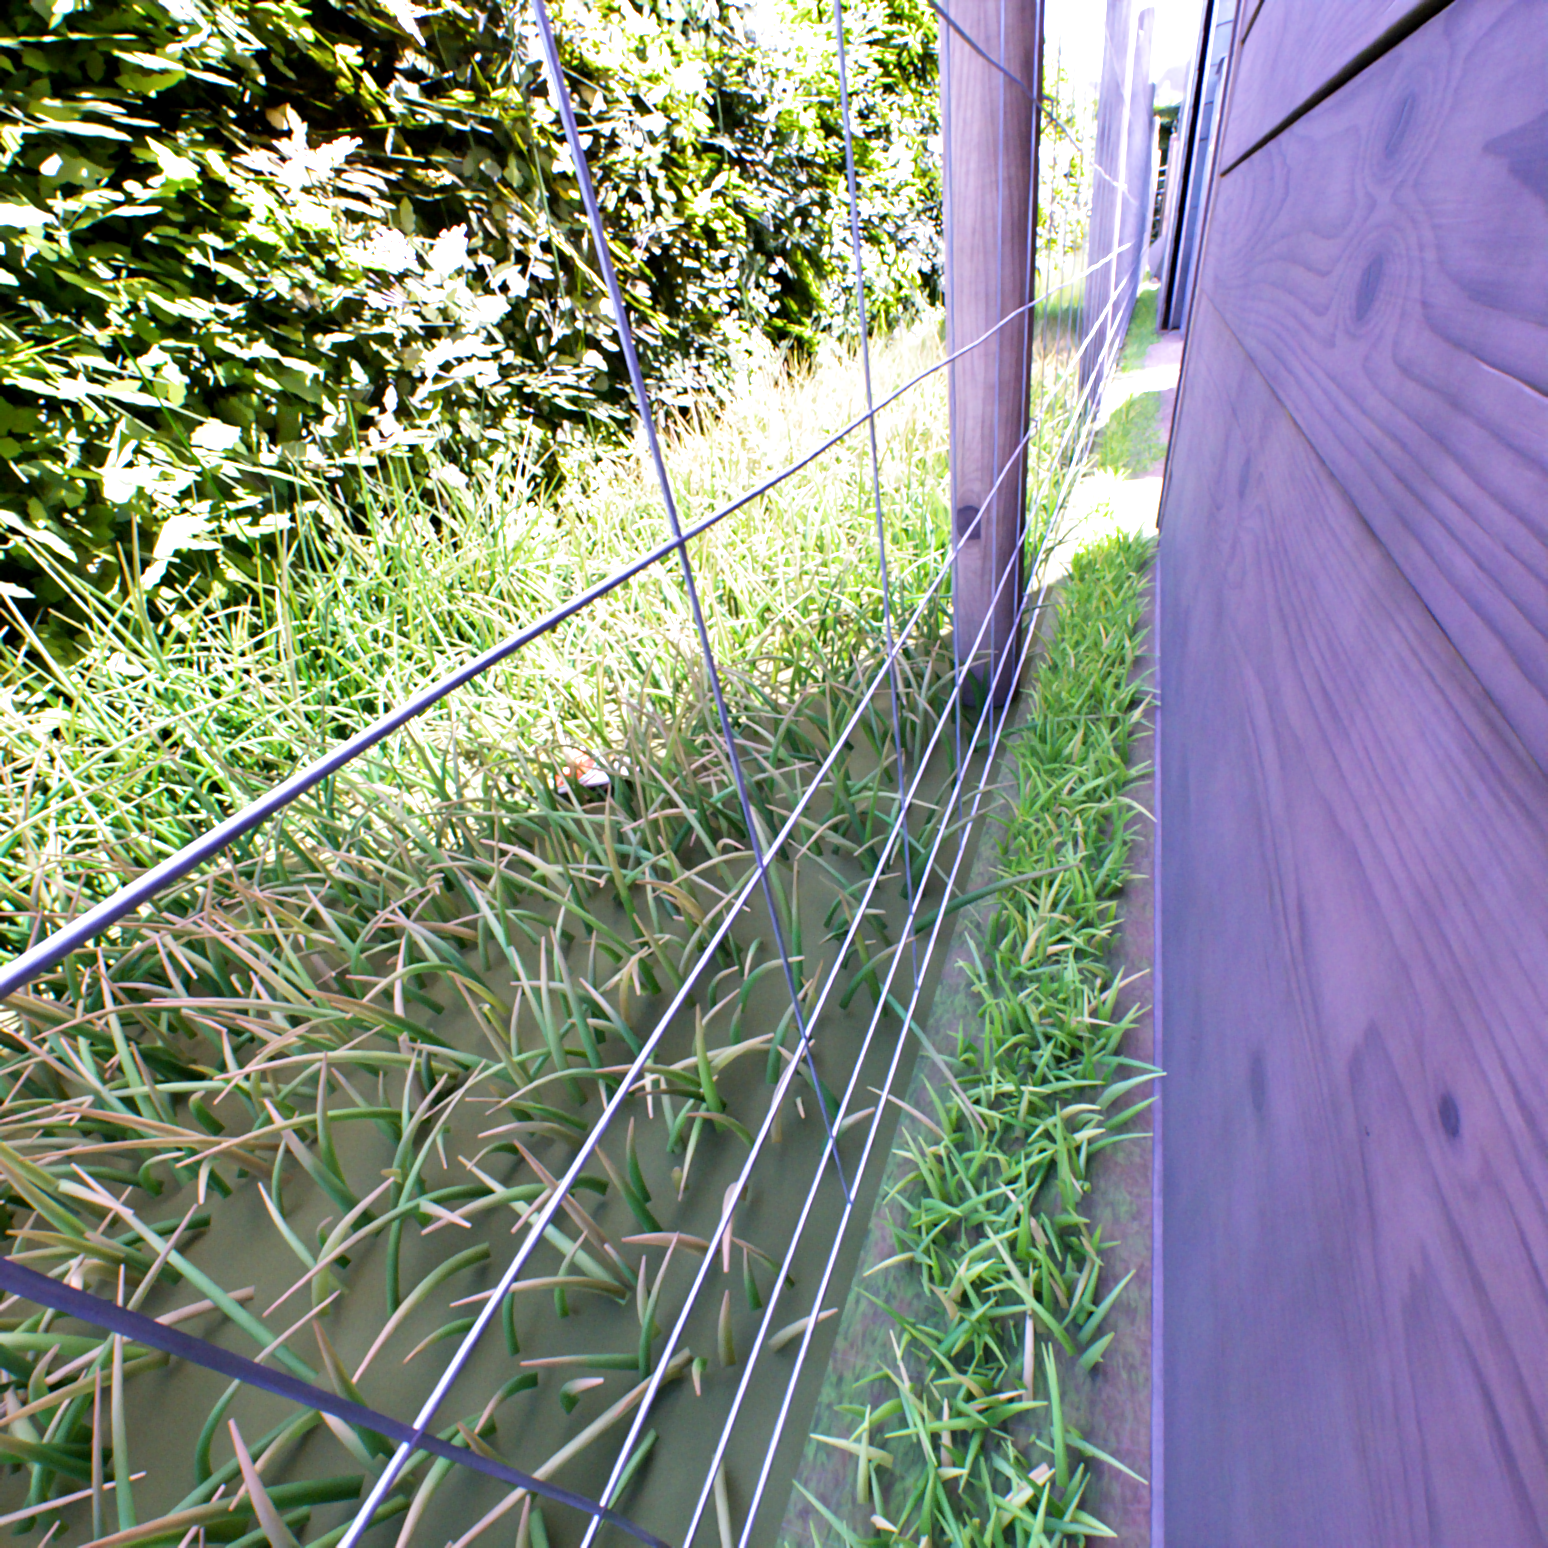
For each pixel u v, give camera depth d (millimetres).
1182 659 592
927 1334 357
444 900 702
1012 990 515
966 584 769
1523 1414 92
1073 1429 301
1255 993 249
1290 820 227
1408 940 141
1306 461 275
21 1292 68
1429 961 132
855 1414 317
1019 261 583
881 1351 355
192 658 1040
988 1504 304
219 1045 577
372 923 576
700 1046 418
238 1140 403
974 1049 477
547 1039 498
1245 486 399
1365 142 246
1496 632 120
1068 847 601
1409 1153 129
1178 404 1055
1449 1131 118
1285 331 334
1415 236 185
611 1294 391
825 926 607
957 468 704
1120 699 752
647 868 623
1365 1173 144
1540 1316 92
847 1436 331
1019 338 618
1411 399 171
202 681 950
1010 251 577
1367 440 198
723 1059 464
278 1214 435
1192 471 746
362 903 711
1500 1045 108
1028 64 512
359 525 1323
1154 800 655
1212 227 883
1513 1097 104
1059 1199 395
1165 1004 446
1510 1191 101
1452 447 146
